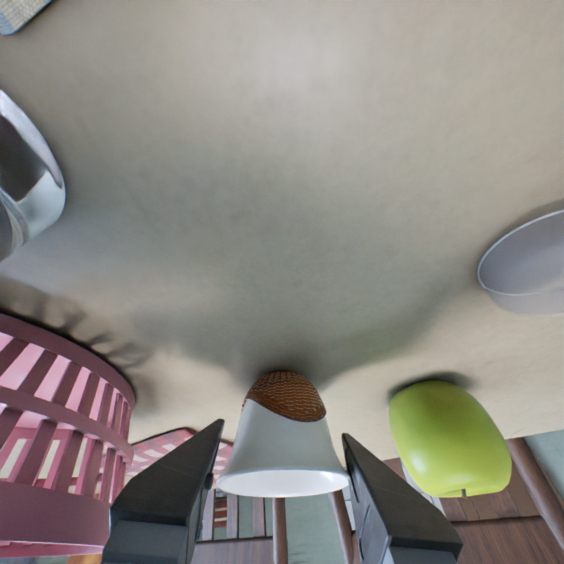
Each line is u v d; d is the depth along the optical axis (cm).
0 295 11.9
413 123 7.5
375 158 8.2
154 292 12.0
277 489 15.9
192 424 23.3
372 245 10.4
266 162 8.2
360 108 7.3
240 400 20.1
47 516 9.3
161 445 25.0
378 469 11.8
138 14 5.9
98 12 5.9
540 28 6.2
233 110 7.2
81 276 11.2
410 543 8.6
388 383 18.7
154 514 8.3
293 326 13.9
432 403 16.4
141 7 5.9
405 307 13.0
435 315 13.5
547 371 17.9
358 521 11.0
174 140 7.7
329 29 6.2
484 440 14.6
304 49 6.4
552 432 148.9
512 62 6.7
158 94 6.9
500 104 7.3
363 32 6.2
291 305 12.8
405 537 8.6
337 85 6.9
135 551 7.6
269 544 56.4
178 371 16.9
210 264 10.9
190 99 7.0
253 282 11.7
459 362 16.9
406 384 18.8
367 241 10.3
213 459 12.4
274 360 16.2
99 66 6.5
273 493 15.8
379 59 6.6
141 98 7.0
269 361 16.3
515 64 6.7
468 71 6.8
